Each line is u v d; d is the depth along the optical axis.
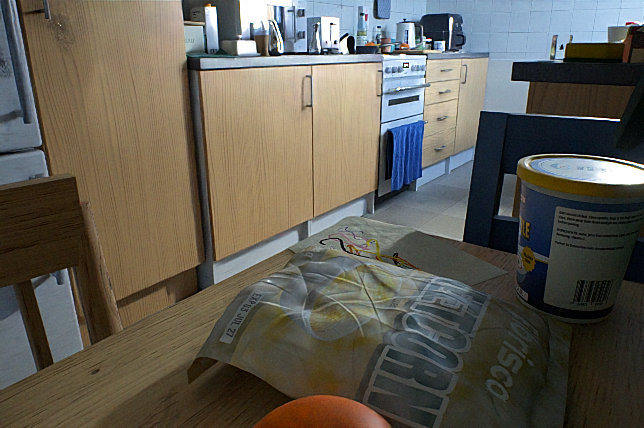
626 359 0.307
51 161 1.286
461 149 3.745
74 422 0.257
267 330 0.269
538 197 0.335
